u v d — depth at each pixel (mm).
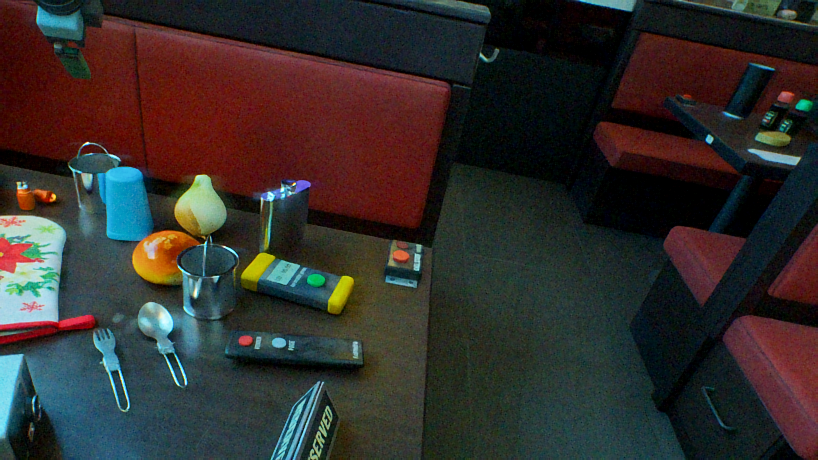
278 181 1373
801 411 1240
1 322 614
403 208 1383
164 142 1343
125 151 1368
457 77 1215
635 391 1857
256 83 1234
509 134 3168
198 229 832
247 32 1207
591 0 2710
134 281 747
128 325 676
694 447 1611
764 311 1532
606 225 2898
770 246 1417
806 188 1333
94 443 535
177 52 1216
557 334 2049
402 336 746
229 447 557
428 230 1441
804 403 1246
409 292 833
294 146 1313
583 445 1619
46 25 730
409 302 812
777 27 2606
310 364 655
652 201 2794
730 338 1524
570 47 2862
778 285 1430
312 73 1214
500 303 2154
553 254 2558
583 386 1834
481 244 2521
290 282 763
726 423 1494
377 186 1351
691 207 2790
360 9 1156
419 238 1458
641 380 1909
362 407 631
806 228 1345
